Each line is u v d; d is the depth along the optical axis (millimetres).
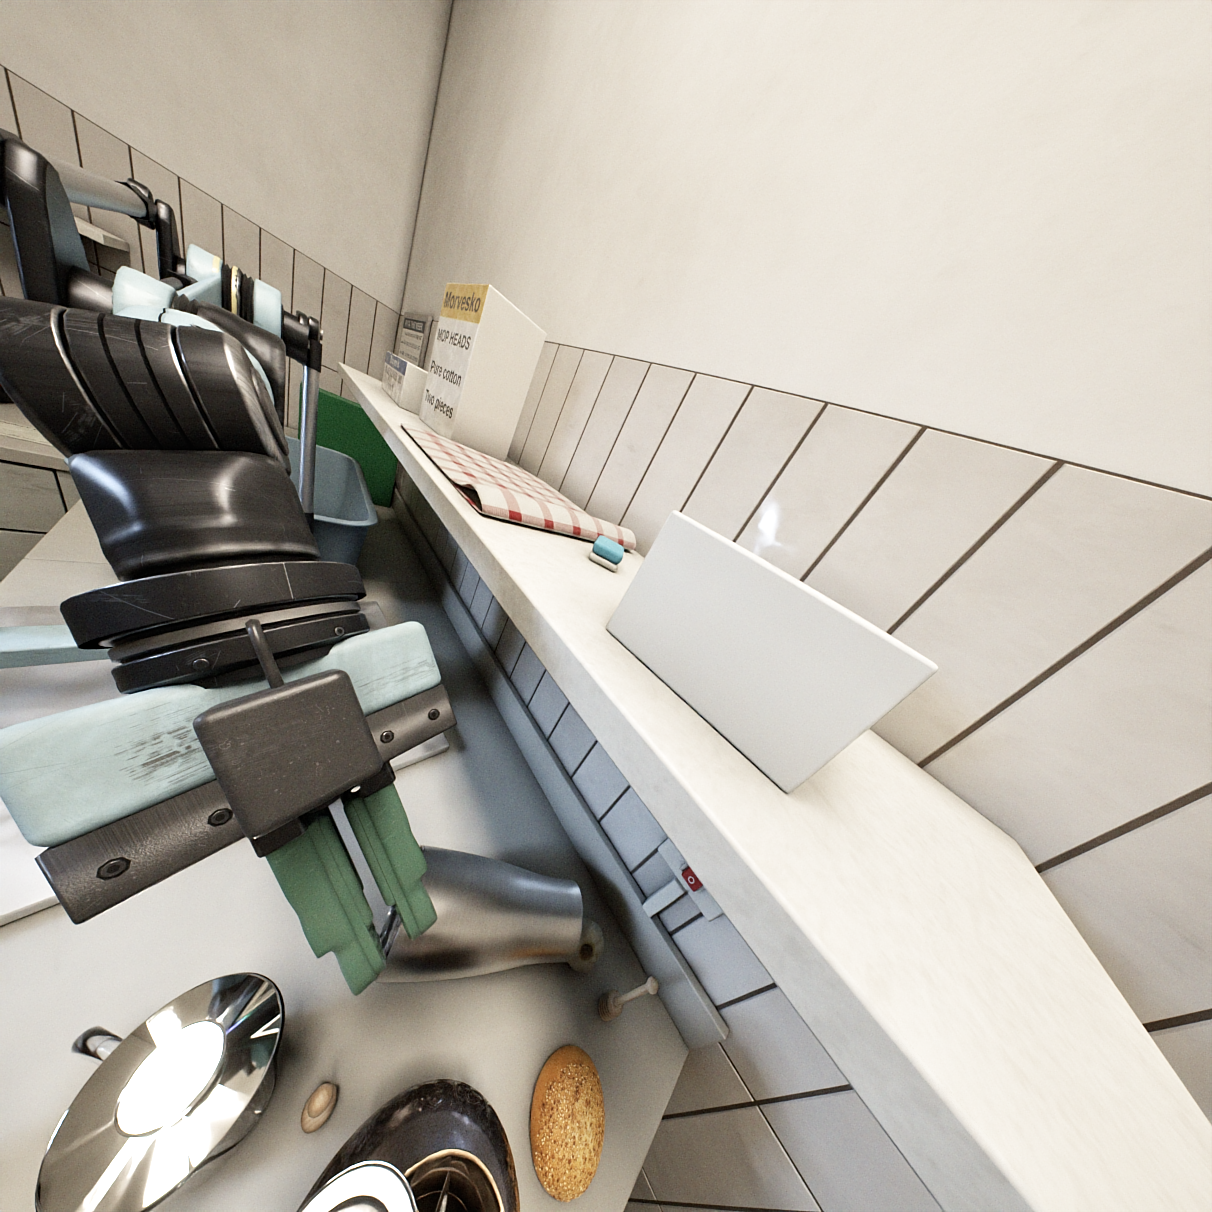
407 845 121
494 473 361
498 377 407
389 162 947
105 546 80
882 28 229
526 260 575
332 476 847
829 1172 255
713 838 91
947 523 212
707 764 111
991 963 92
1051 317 181
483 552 188
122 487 78
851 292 248
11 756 61
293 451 774
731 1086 315
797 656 111
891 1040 63
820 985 72
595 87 448
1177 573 154
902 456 229
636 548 401
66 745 66
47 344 70
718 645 128
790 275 278
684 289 352
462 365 389
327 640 101
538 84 549
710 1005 325
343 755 87
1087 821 172
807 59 264
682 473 355
